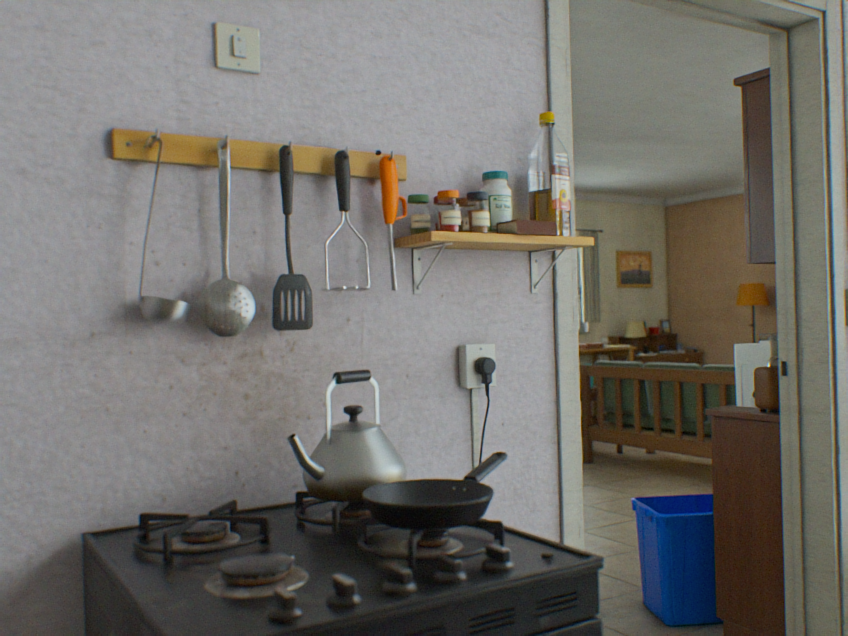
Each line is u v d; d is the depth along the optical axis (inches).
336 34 61.98
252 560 41.50
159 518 49.96
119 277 53.59
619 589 141.85
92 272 52.74
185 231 55.91
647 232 388.92
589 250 363.14
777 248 98.70
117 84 53.66
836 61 94.34
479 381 66.75
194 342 56.12
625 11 150.08
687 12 90.63
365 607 37.08
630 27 158.51
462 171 67.78
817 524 95.13
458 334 67.28
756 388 111.74
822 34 93.68
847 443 94.33
